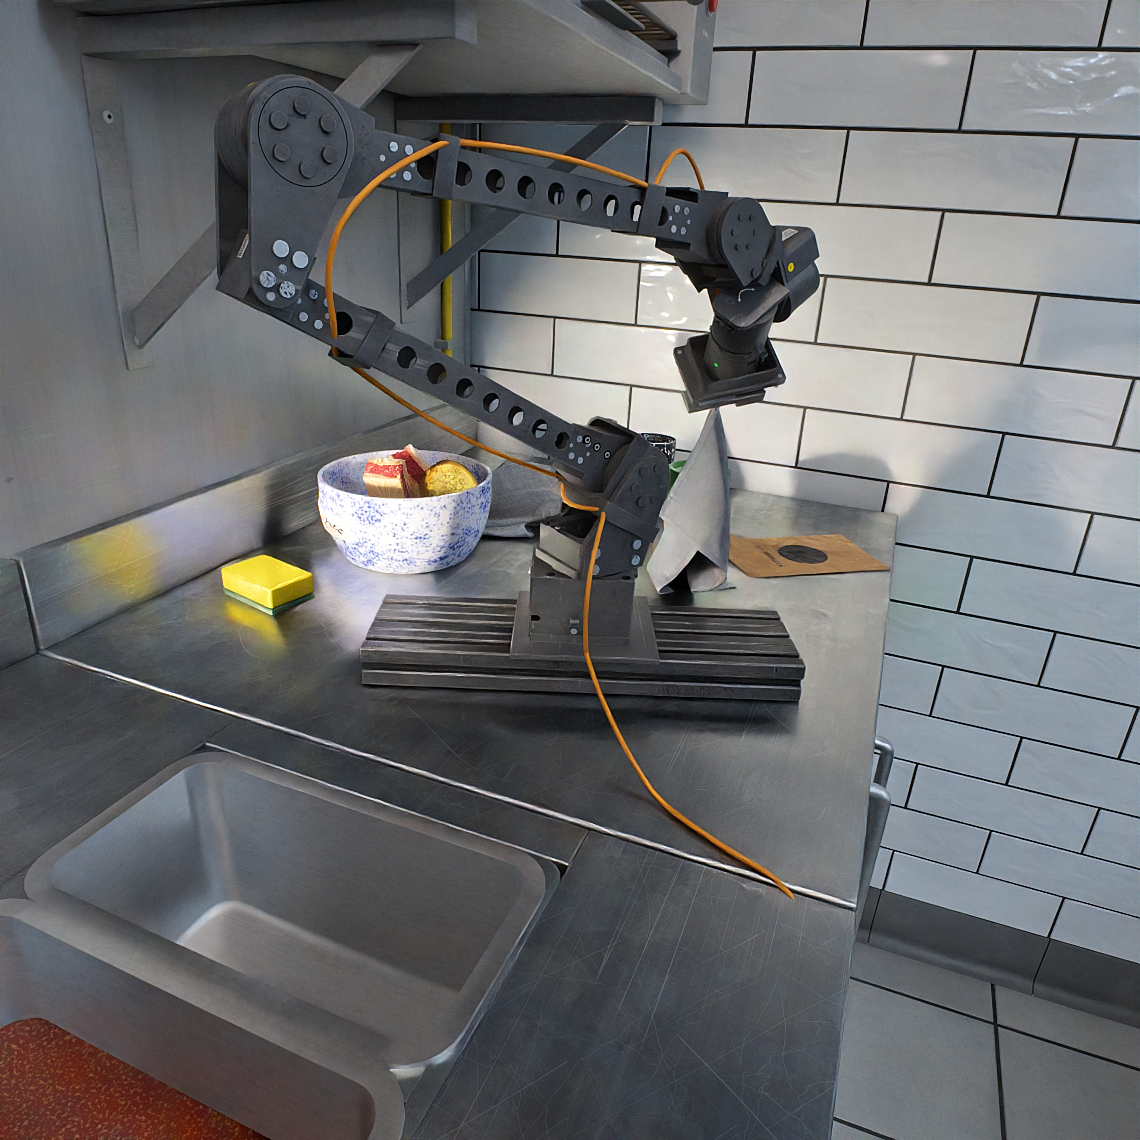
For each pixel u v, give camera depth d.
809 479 1.380
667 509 0.979
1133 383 1.159
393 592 0.966
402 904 0.622
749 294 0.775
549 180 0.608
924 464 1.303
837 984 0.491
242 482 1.014
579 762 0.683
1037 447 1.233
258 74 0.931
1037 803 1.430
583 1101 0.418
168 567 0.929
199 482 0.972
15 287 0.723
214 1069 0.466
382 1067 0.425
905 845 1.558
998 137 1.114
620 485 0.731
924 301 1.220
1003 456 1.256
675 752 0.702
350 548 1.001
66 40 0.719
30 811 0.591
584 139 1.107
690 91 1.007
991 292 1.184
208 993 0.459
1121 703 1.320
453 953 0.619
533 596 0.757
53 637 0.808
